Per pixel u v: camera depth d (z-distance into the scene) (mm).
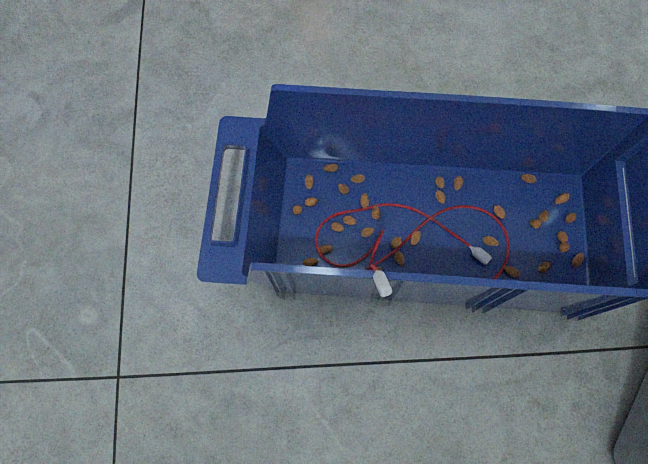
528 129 607
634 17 793
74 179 711
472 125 607
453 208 693
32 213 696
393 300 661
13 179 711
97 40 779
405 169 713
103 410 622
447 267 672
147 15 792
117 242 684
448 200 700
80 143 727
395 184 707
